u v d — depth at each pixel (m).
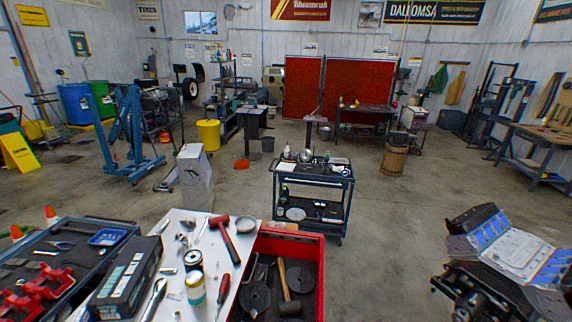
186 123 6.637
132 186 3.686
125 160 4.470
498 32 5.895
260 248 1.367
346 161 2.738
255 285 1.157
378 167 4.595
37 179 3.767
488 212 1.547
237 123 6.011
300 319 1.051
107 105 6.325
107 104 6.323
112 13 6.947
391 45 6.813
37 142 4.704
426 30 6.549
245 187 3.779
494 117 5.208
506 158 4.633
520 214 3.402
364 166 4.612
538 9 4.793
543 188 4.097
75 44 5.976
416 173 4.427
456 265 1.442
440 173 4.463
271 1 6.806
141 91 5.392
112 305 0.793
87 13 6.224
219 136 5.016
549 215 3.406
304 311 1.083
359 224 3.082
